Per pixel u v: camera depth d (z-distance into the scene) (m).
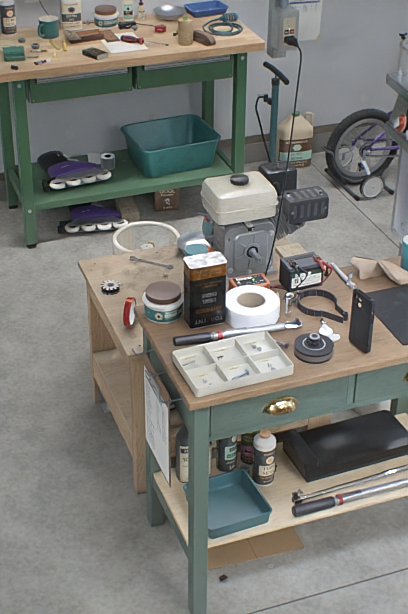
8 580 3.320
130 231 4.225
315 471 3.339
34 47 4.760
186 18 4.791
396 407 3.635
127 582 3.316
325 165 5.795
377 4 5.618
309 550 3.432
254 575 3.342
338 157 5.477
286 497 3.304
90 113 5.368
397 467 3.387
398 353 2.944
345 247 5.055
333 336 3.007
